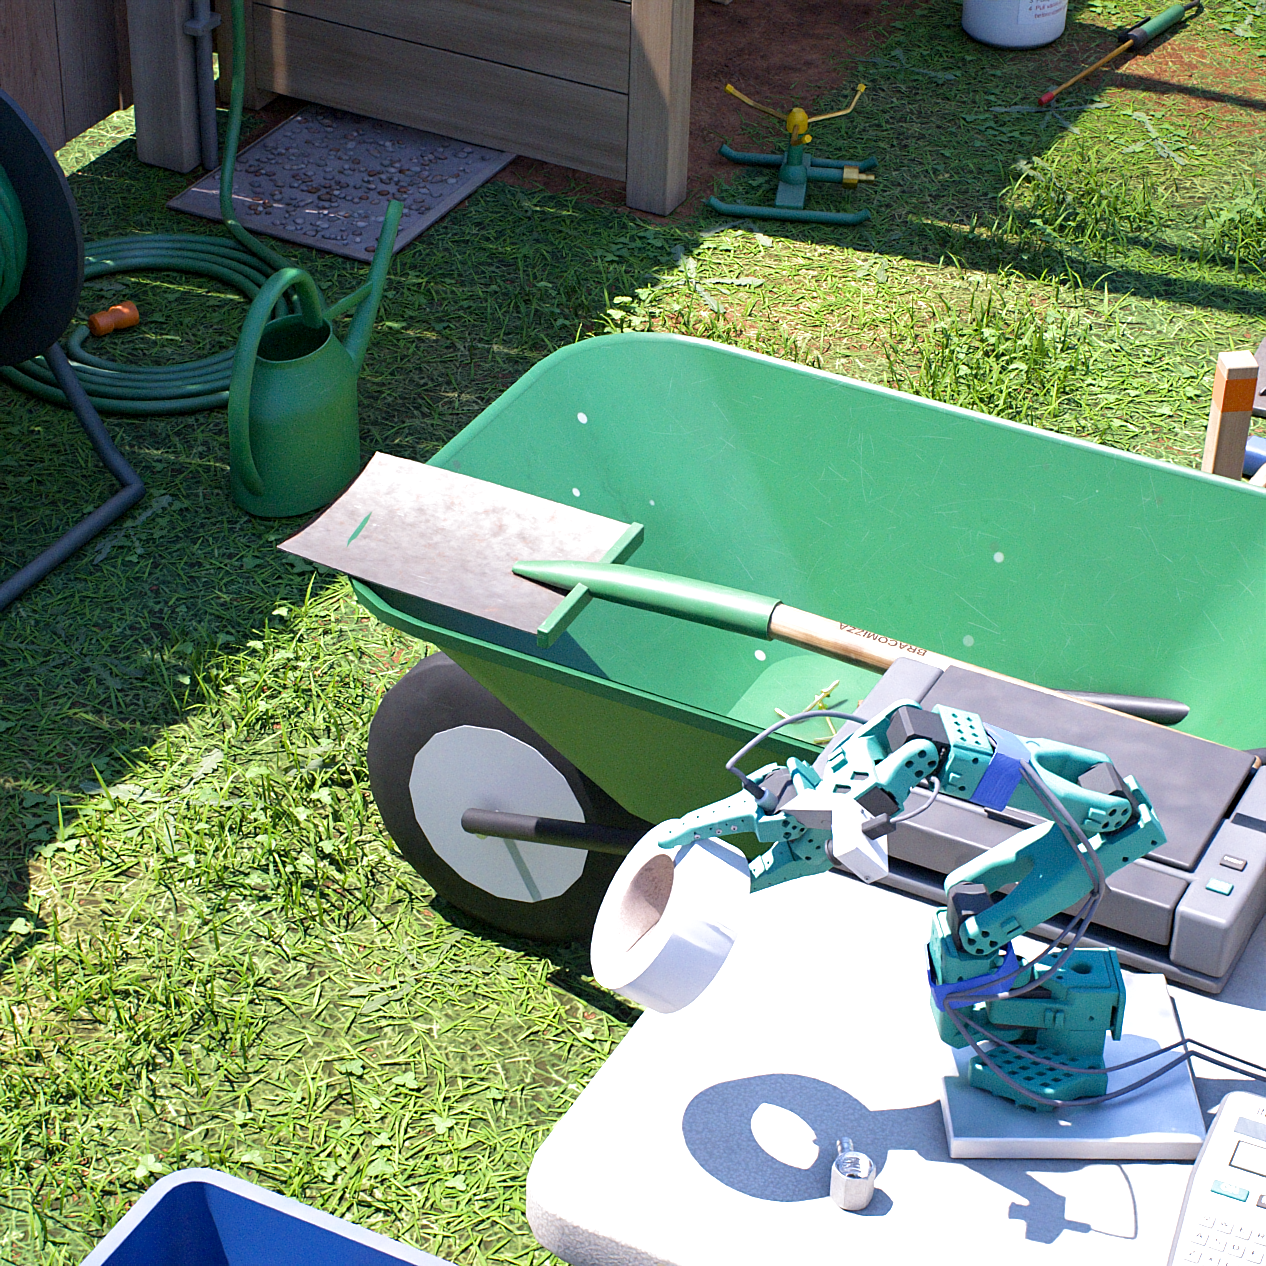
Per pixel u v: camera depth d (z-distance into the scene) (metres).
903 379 4.397
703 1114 2.063
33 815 3.530
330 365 4.014
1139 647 3.114
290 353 4.129
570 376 3.230
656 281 4.615
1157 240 4.763
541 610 2.855
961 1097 2.057
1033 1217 1.995
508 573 2.906
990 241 4.748
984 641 3.177
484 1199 3.053
